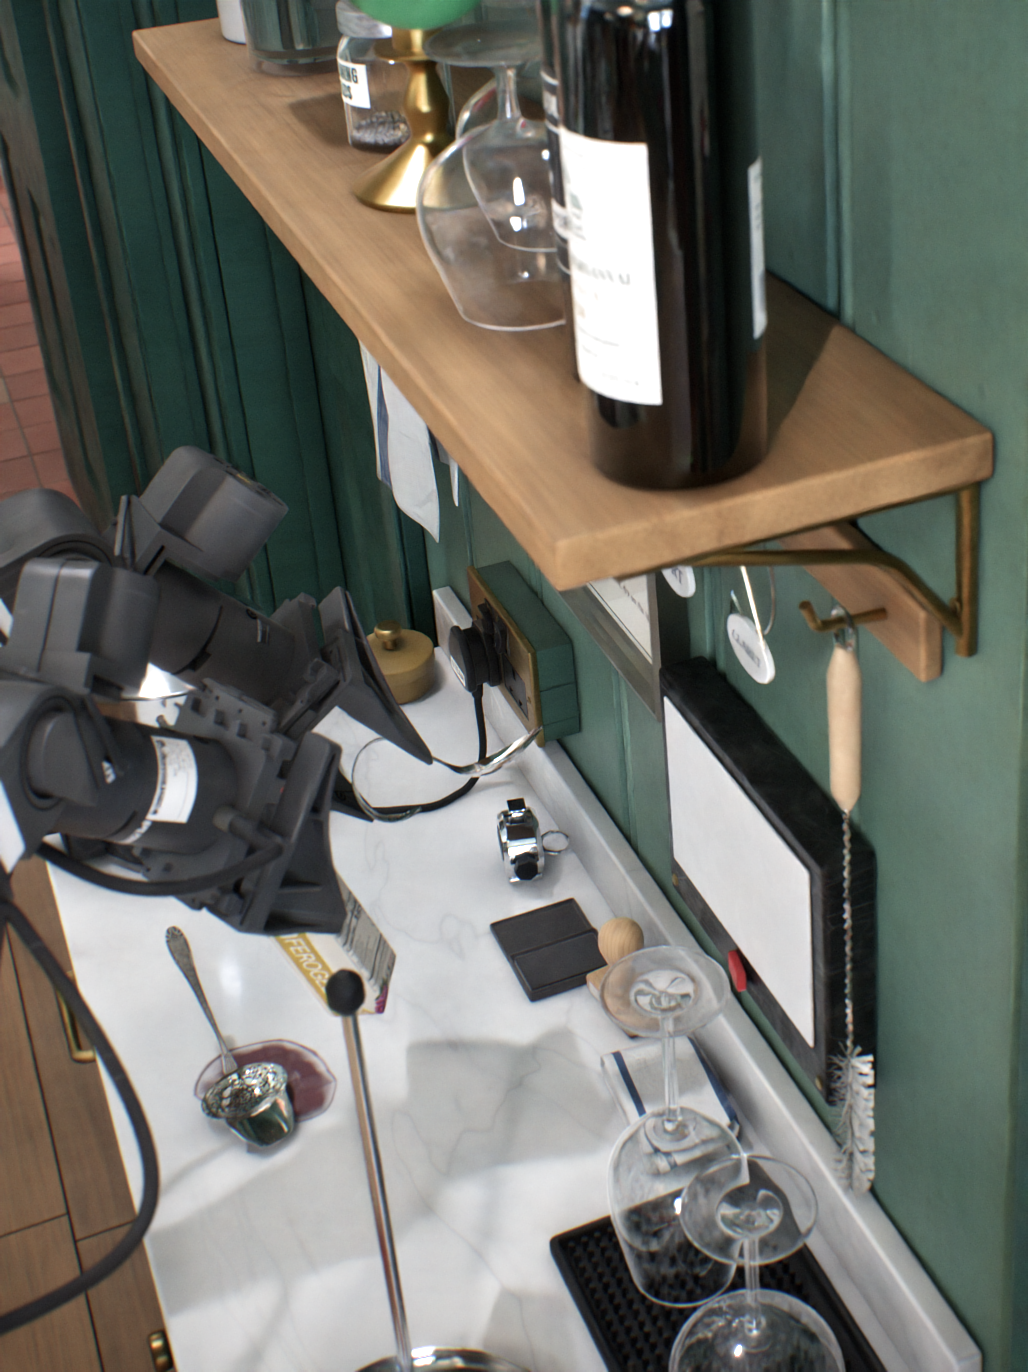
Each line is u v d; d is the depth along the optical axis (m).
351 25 1.182
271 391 2.780
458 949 1.481
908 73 0.842
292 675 1.189
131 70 2.700
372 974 1.085
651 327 0.771
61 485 4.212
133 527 1.146
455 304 0.995
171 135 2.635
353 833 1.612
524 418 0.874
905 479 0.828
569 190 0.772
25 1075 2.664
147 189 2.778
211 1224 1.262
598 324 0.783
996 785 0.916
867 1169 1.185
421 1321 1.188
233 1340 1.183
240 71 1.397
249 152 1.232
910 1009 1.070
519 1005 1.424
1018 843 0.912
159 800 0.942
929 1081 1.068
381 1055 1.387
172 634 1.151
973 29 0.786
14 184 3.851
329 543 2.898
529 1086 1.353
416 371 0.925
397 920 1.514
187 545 1.139
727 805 1.156
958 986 1.006
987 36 0.778
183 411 2.931
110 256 2.976
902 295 0.893
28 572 0.919
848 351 0.918
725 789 1.153
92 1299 2.332
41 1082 2.655
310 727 1.184
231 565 1.156
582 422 0.867
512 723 1.663
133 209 2.782
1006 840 0.920
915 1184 1.121
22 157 3.407
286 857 0.980
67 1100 2.618
